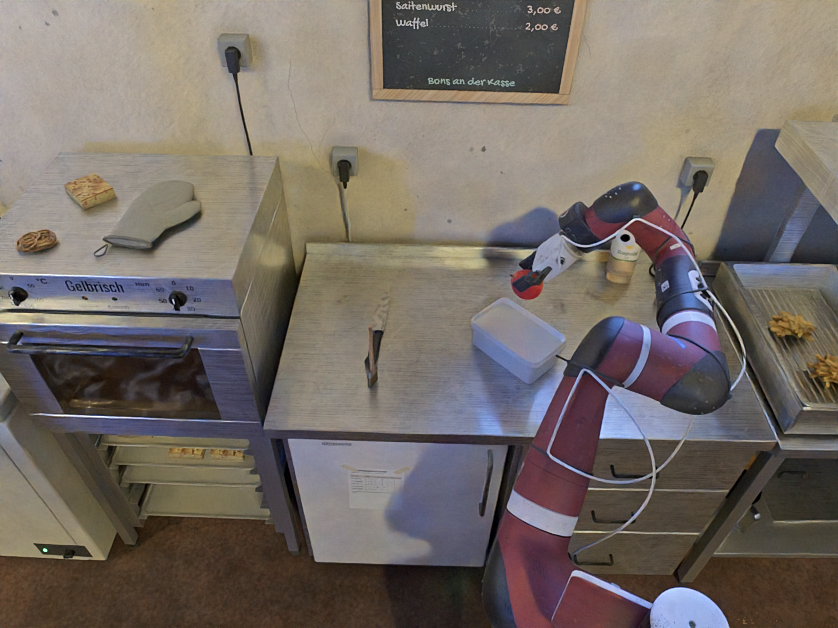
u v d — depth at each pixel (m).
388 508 1.735
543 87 1.549
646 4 1.427
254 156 1.638
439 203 1.818
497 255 1.893
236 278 1.303
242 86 1.583
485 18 1.439
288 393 1.503
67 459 1.785
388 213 1.844
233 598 1.985
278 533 2.153
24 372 1.425
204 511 2.033
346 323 1.684
